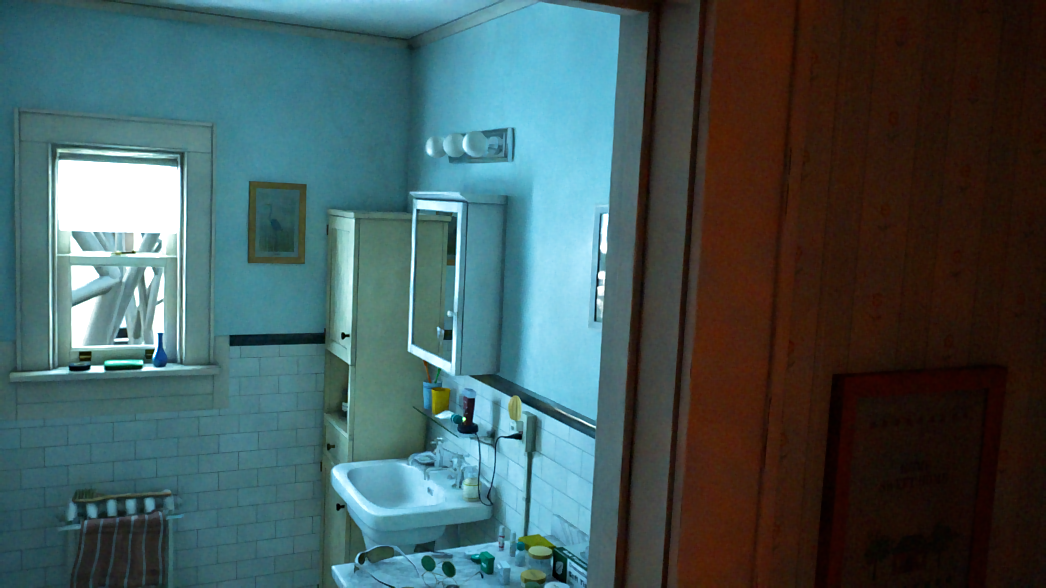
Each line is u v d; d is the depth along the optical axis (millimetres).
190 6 3203
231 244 3470
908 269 1049
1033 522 1215
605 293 1043
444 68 3386
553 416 2591
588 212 2441
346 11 3154
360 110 3638
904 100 1014
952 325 1095
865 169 999
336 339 3509
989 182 1095
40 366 3202
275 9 3181
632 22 980
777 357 939
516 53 2835
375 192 3705
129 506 3215
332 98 3581
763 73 896
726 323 911
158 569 3200
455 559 2361
